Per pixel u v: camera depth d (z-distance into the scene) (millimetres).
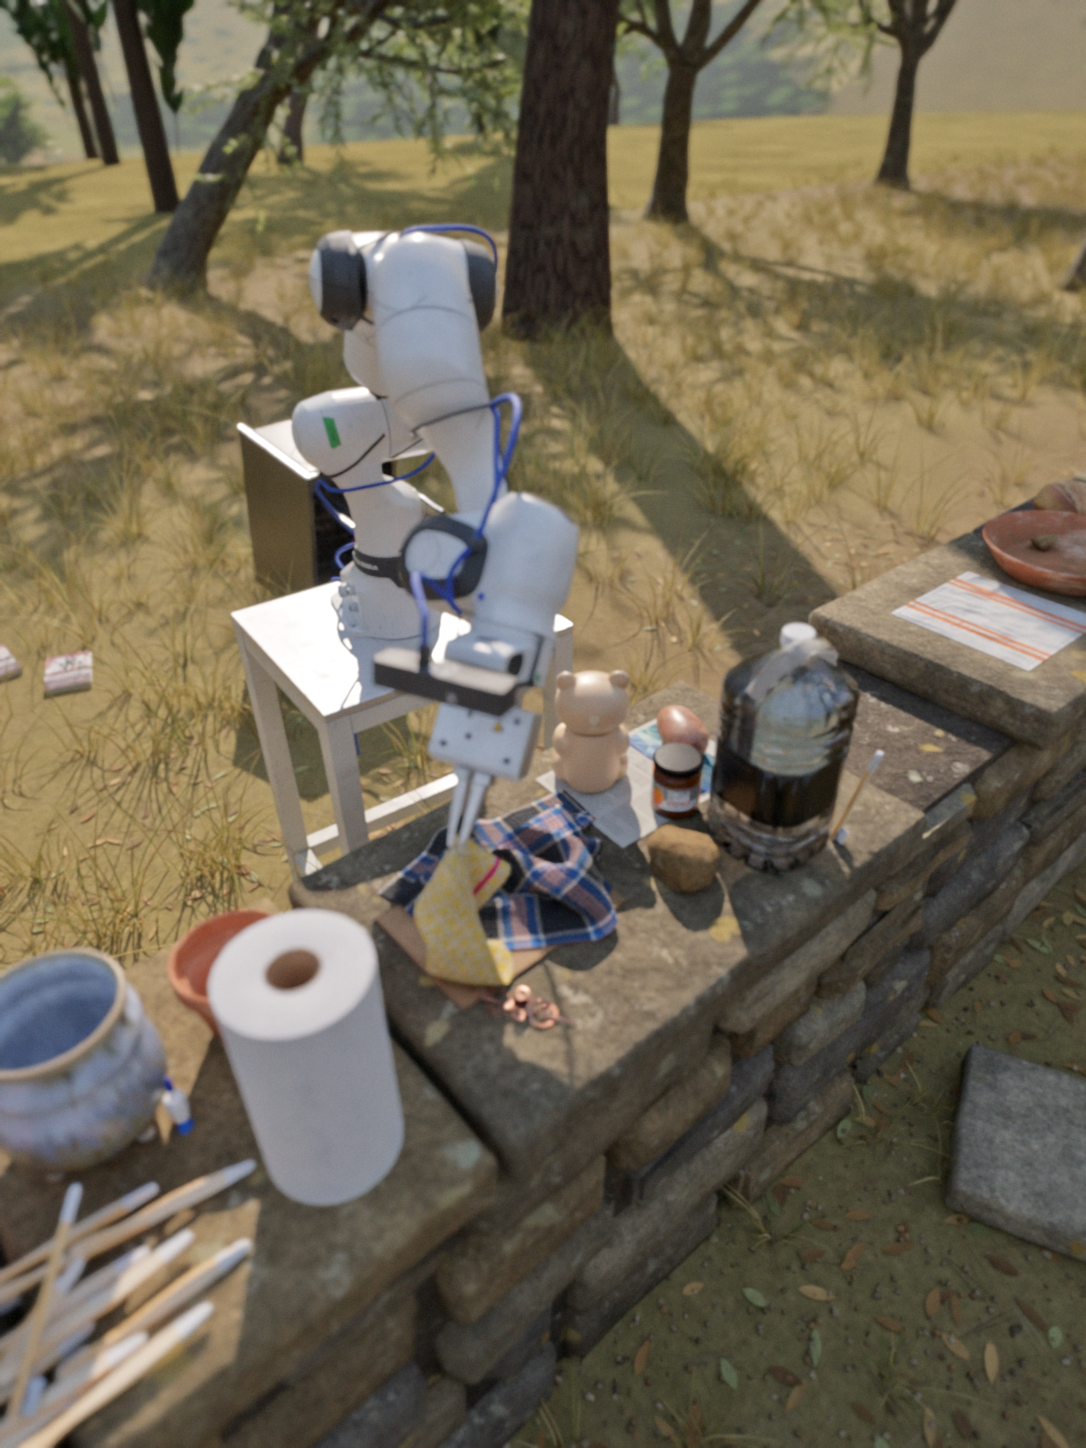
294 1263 768
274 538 3004
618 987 994
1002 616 1646
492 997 985
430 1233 820
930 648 1562
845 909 1159
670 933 1055
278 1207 806
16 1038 846
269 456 2801
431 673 780
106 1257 773
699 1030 1057
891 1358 1330
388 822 2033
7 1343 708
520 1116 873
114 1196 815
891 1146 1594
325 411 1337
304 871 1878
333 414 1337
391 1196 812
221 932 954
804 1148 1583
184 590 3253
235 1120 873
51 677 2855
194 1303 744
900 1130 1562
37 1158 774
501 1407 1209
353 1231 788
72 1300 736
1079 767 1751
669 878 1103
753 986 1113
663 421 4841
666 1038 964
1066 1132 1543
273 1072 699
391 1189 818
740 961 1024
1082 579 1645
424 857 1158
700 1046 1078
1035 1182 1474
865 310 6613
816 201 11886
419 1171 831
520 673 868
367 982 715
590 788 1245
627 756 1273
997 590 1727
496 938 1041
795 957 1151
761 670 1009
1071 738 1595
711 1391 1309
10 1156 781
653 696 1452
